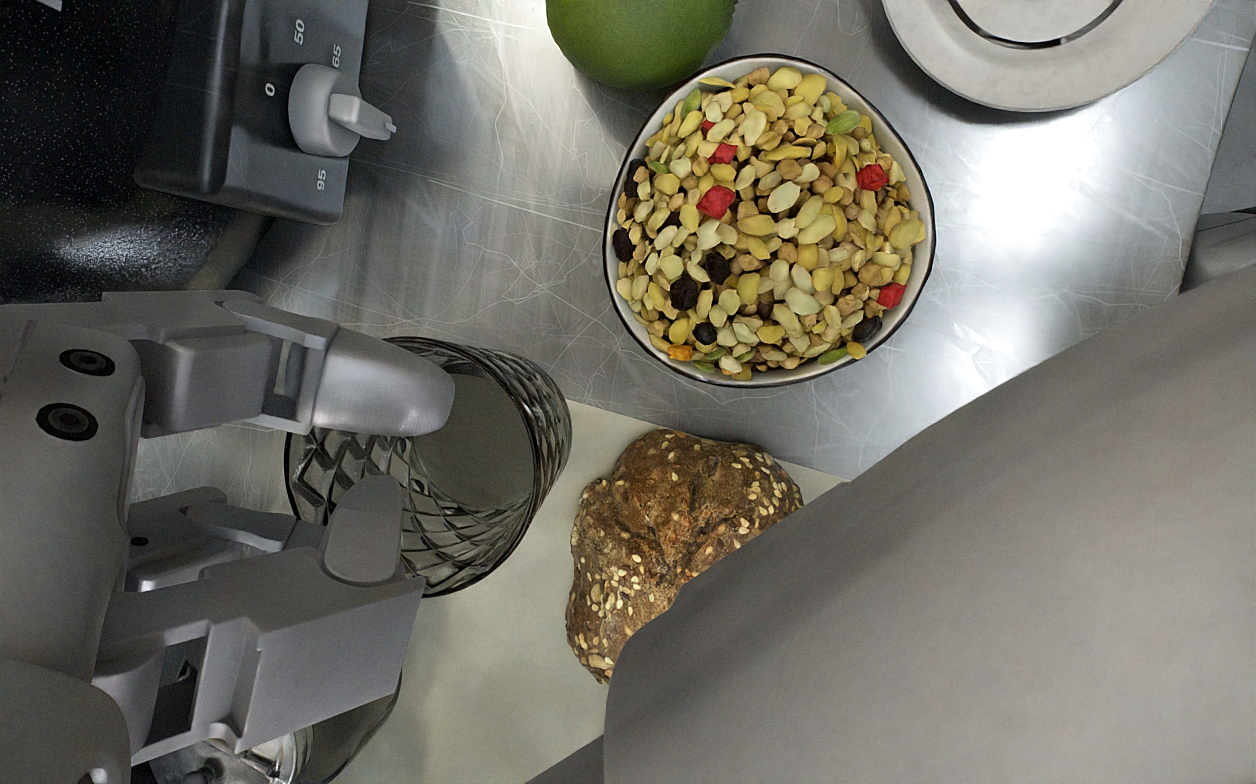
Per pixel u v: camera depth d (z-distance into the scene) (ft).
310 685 0.508
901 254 0.916
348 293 1.206
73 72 0.719
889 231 0.912
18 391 0.440
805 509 0.217
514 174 1.157
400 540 0.613
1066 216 1.065
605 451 1.174
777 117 0.927
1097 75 1.003
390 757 1.262
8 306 0.530
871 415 1.120
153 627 0.443
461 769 1.248
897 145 0.930
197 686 0.473
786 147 0.874
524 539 1.203
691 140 0.906
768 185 0.881
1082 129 1.054
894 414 1.116
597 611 1.114
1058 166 1.061
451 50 1.154
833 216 0.881
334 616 0.497
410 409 0.682
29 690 0.325
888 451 1.121
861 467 1.128
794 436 1.137
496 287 1.175
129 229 0.873
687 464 1.086
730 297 0.891
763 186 0.885
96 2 0.718
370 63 1.171
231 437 1.252
